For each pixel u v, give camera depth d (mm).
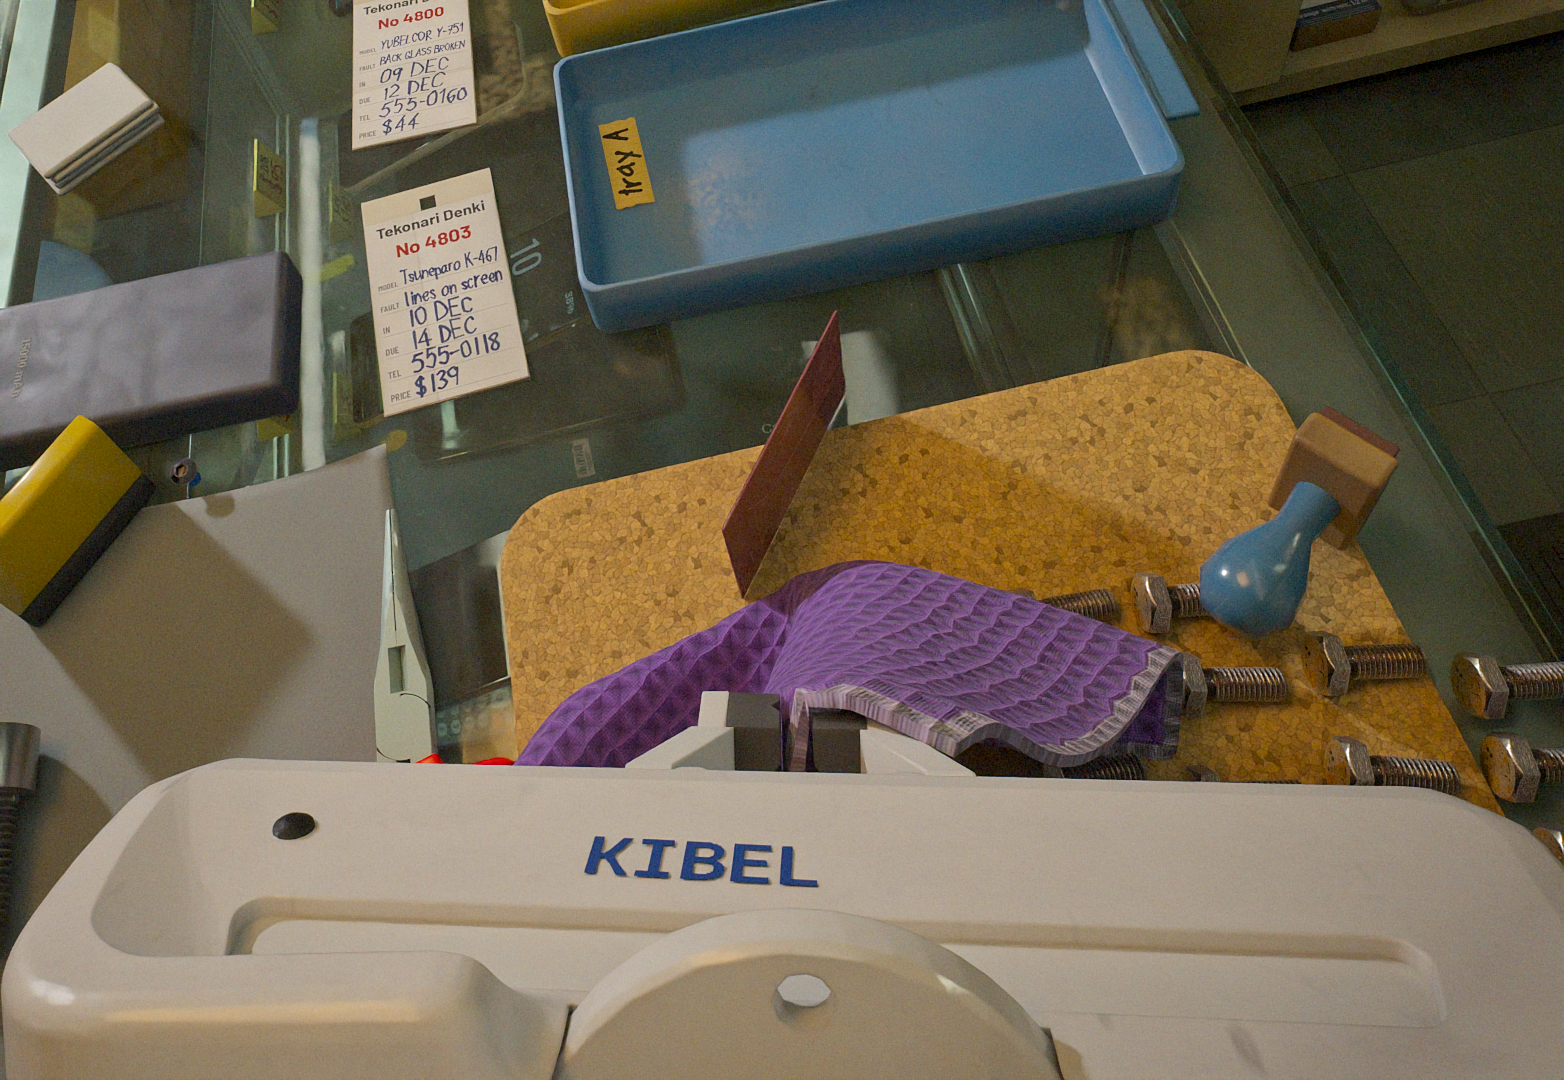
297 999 142
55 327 546
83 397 522
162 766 451
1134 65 517
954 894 172
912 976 140
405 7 659
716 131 572
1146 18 533
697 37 572
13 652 486
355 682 456
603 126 584
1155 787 196
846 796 196
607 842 186
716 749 233
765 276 503
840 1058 142
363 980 143
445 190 583
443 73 626
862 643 337
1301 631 410
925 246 500
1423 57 1615
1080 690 346
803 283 509
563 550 470
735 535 417
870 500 461
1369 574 417
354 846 188
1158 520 439
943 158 542
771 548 457
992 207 489
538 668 446
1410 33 1604
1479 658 384
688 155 566
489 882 178
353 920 175
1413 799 190
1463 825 183
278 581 484
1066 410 468
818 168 550
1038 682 344
